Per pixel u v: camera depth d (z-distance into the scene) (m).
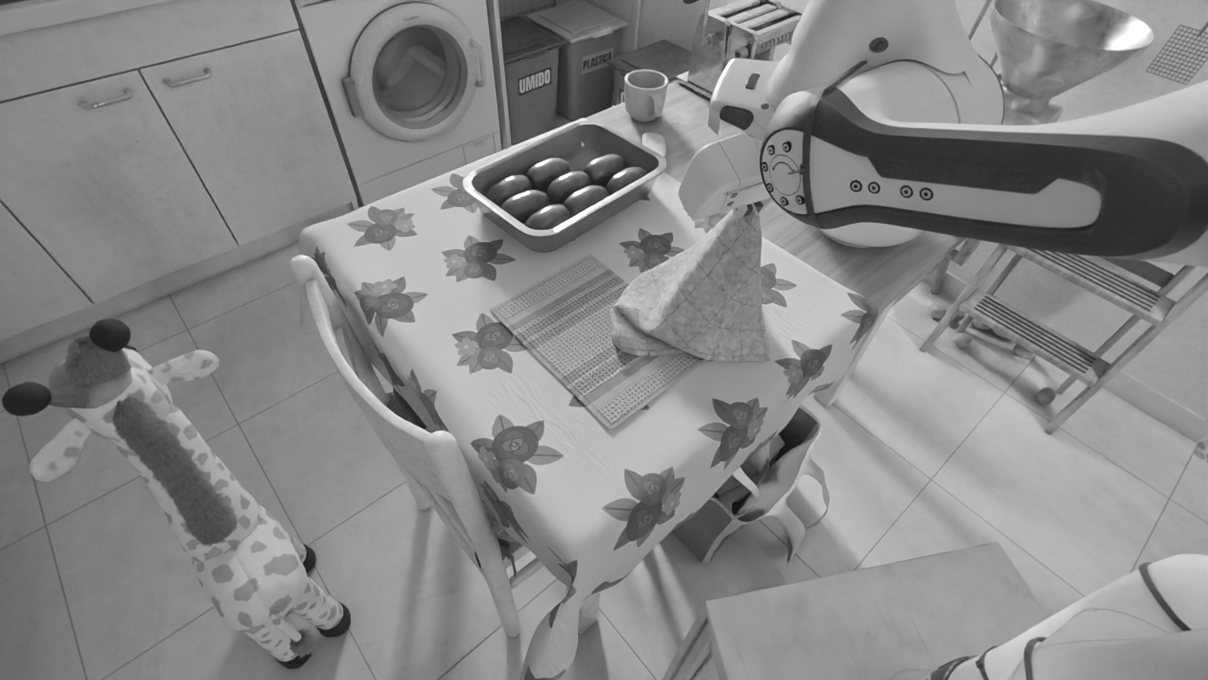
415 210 1.000
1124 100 1.403
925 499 1.486
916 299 1.965
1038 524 1.452
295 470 1.477
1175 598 0.423
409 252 0.930
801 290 0.905
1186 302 1.345
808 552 1.385
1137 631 0.404
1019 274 1.780
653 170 1.045
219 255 1.892
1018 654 0.521
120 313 1.795
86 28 1.331
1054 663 0.406
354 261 0.906
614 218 1.006
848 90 0.396
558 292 0.879
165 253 1.731
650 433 0.725
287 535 1.202
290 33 1.607
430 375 0.769
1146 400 1.670
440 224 0.979
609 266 0.925
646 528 0.674
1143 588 0.441
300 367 1.689
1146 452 1.601
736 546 1.389
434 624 1.254
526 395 0.757
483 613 1.272
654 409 0.750
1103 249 0.288
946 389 1.720
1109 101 1.425
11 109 1.327
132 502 1.407
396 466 1.494
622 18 2.494
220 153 1.669
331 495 1.437
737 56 1.178
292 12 1.581
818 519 1.441
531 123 2.475
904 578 0.793
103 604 1.257
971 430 1.628
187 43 1.470
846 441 1.590
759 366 0.799
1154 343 1.598
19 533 1.350
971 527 1.441
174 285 1.854
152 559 1.322
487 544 0.840
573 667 1.209
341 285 0.891
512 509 0.735
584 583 0.648
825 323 0.854
